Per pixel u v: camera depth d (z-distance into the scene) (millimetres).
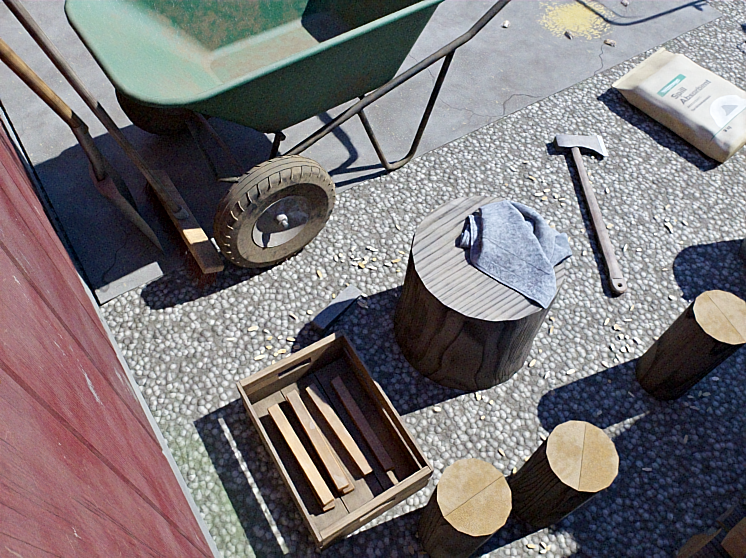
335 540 1498
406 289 1665
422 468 1499
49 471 432
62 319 901
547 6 2822
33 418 463
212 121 2319
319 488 1544
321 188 1805
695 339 1541
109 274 1932
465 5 2796
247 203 1664
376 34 1657
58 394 606
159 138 2258
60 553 365
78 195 2097
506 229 1558
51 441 480
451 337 1572
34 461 409
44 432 473
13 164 1453
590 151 2313
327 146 2276
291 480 1606
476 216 1627
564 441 1334
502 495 1266
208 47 1954
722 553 1216
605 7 2839
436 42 2640
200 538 1220
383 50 1747
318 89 1721
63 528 396
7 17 2596
